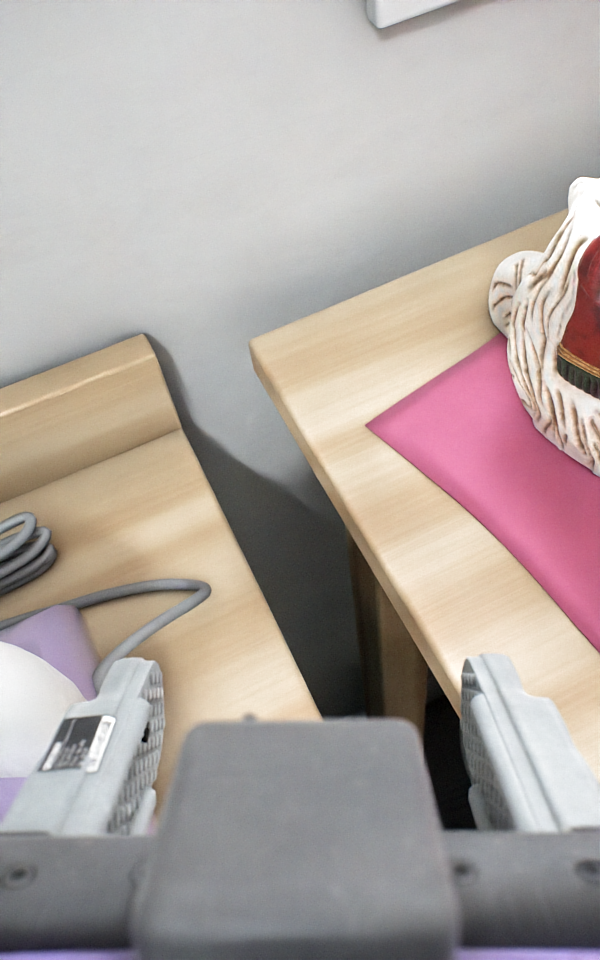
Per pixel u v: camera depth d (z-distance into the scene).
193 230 0.374
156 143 0.335
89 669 0.309
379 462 0.353
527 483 0.338
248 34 0.319
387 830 0.086
